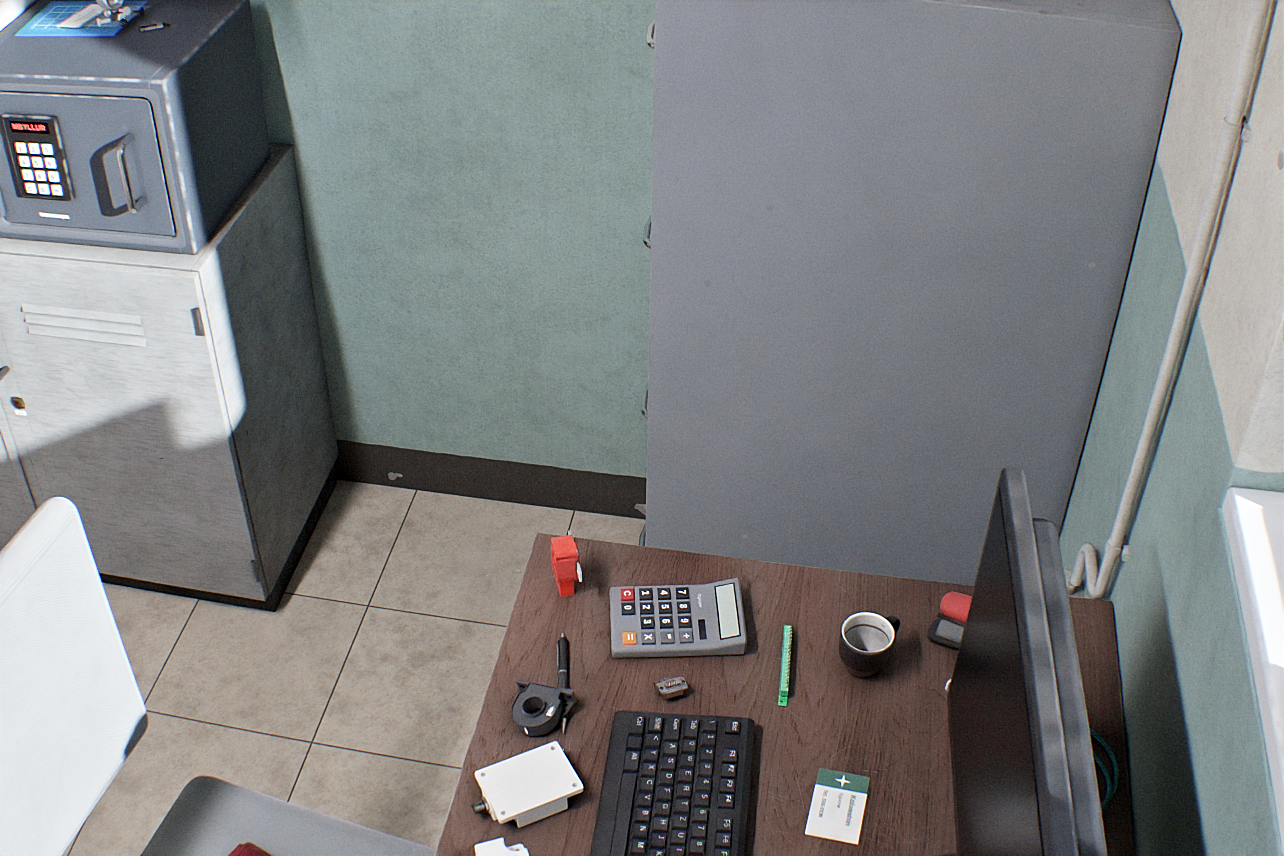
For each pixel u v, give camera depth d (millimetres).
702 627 1577
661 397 2009
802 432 2004
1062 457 1952
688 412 2017
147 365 2224
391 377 2711
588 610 1617
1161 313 1554
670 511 2141
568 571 1608
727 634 1563
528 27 2212
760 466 2056
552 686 1496
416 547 2754
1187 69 1516
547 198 2404
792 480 2062
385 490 2881
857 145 1714
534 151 2351
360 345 2675
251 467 2402
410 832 2237
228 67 2156
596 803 1408
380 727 2405
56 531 1391
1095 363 1846
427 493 2876
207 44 2070
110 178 2073
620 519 2823
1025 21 1576
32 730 1398
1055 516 2020
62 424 2346
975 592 1299
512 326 2586
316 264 2574
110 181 2077
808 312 1878
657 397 2010
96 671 1503
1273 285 1145
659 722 1467
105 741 1543
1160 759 1322
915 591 1643
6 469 2447
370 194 2459
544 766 1412
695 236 1835
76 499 2460
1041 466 1968
